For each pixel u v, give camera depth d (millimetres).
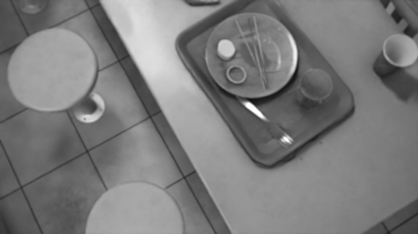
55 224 1718
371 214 995
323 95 1067
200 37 1111
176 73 1090
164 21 1130
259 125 1047
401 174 1020
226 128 1051
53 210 1733
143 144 1806
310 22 1128
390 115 1059
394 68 1013
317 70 1085
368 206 1000
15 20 1963
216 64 1074
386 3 1170
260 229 986
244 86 1062
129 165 1782
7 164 1784
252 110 1049
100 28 1952
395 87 1079
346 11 1137
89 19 1964
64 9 1978
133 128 1825
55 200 1744
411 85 1081
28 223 1719
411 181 1015
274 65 1082
